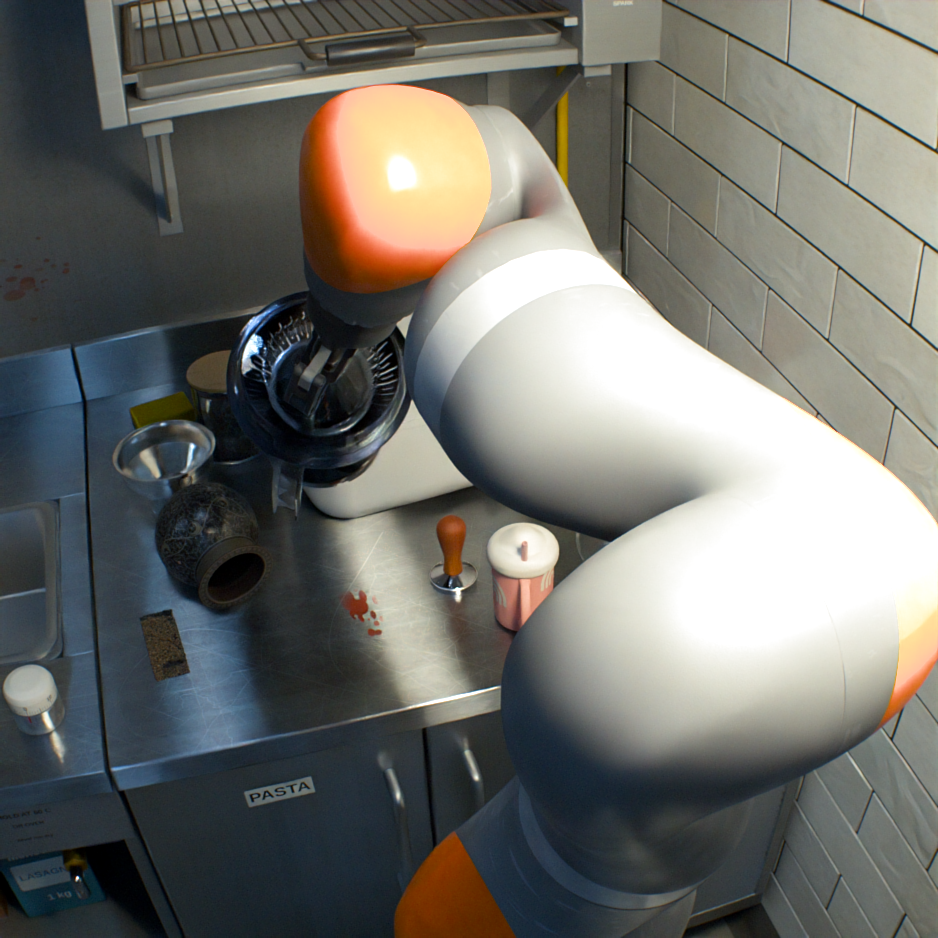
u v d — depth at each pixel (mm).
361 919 1491
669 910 793
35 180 1576
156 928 1528
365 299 788
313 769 1284
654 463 549
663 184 1728
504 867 690
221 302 1783
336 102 689
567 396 554
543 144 1787
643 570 457
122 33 1295
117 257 1686
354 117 676
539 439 561
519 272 588
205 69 1239
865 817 1454
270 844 1343
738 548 458
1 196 1572
